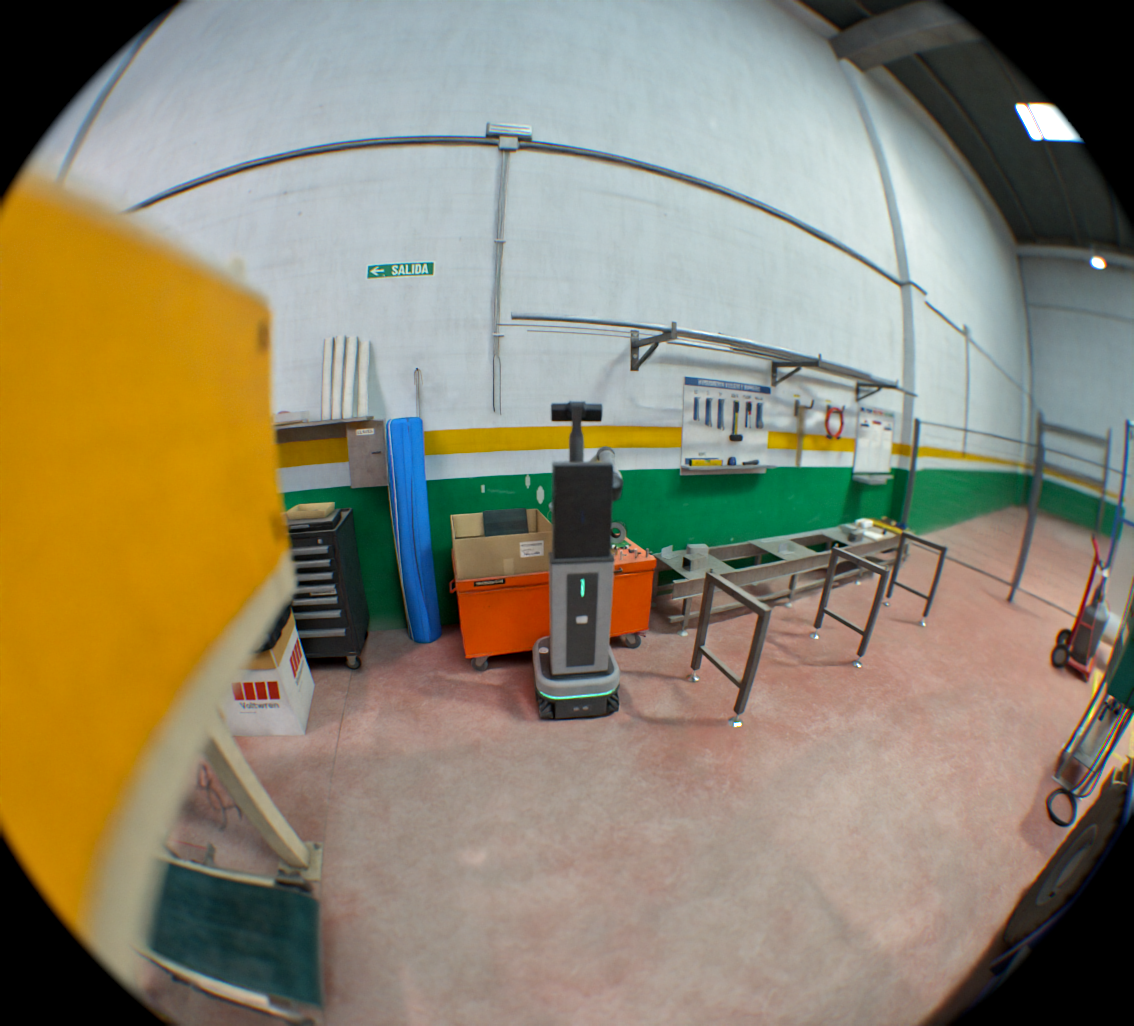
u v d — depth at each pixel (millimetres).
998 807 691
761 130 2282
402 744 1607
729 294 2645
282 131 1398
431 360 2230
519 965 675
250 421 522
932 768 1112
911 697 1626
